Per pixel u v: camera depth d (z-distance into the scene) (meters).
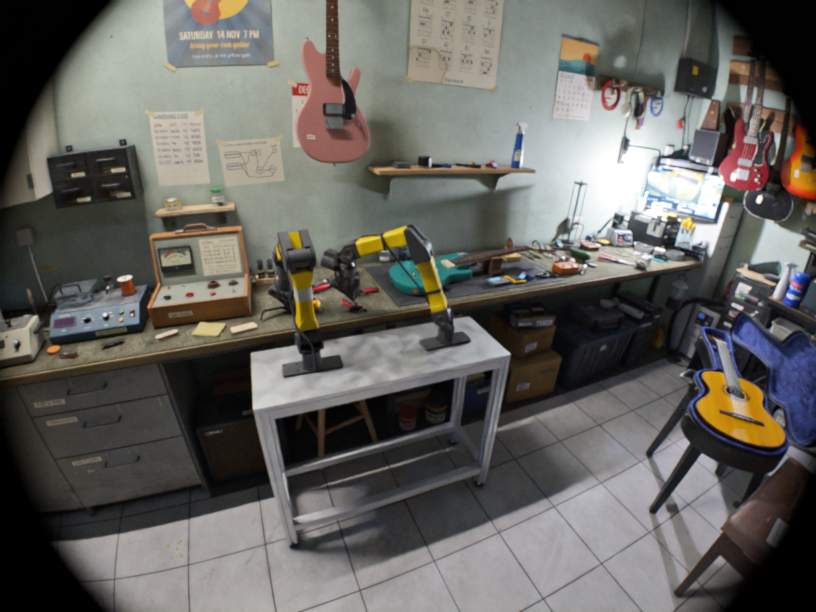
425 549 1.447
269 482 1.687
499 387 1.449
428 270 1.298
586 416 2.171
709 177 2.349
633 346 2.551
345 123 1.572
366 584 1.312
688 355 2.727
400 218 2.015
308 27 1.457
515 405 2.235
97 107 1.267
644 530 1.512
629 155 2.493
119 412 1.270
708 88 2.403
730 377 1.553
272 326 1.393
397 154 1.857
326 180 1.774
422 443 1.952
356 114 1.574
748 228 2.457
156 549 1.341
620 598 1.258
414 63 1.692
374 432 1.903
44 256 1.395
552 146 2.206
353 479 1.735
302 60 1.410
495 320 2.300
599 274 2.027
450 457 1.876
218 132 1.501
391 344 1.416
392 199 1.950
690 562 1.359
